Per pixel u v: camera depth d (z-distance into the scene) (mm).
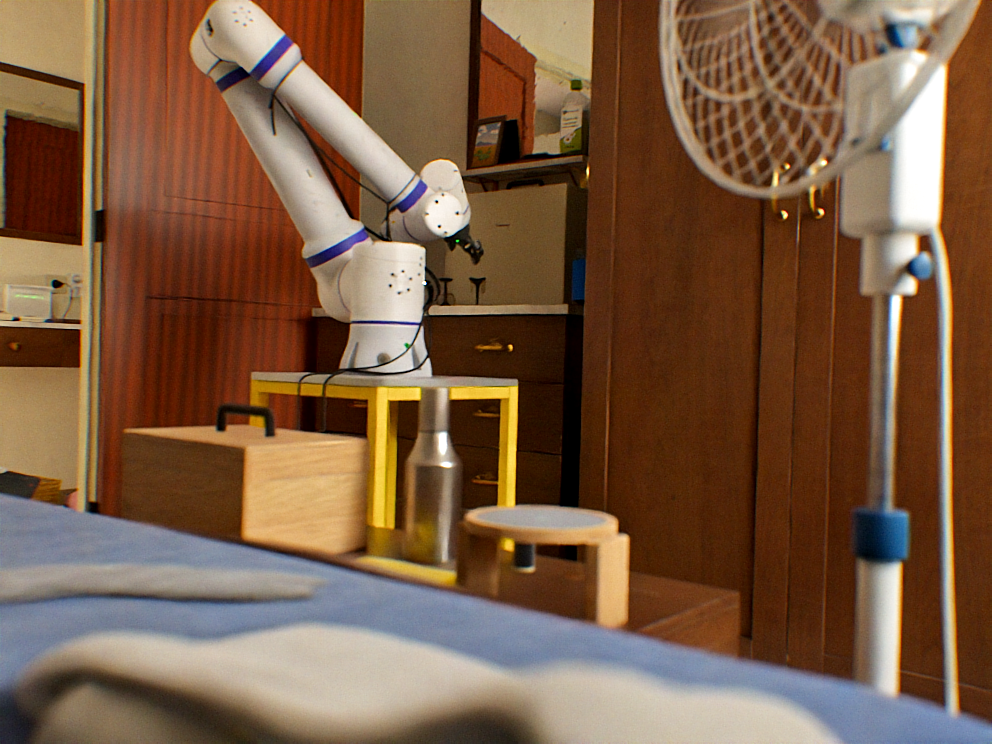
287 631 601
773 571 1965
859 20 843
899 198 821
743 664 593
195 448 1272
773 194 833
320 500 1283
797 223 1938
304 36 3109
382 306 2071
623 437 2193
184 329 2911
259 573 772
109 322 2781
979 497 1739
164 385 2881
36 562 840
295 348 3120
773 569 1965
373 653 549
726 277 2040
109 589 726
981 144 1741
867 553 848
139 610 693
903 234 840
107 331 2778
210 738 382
